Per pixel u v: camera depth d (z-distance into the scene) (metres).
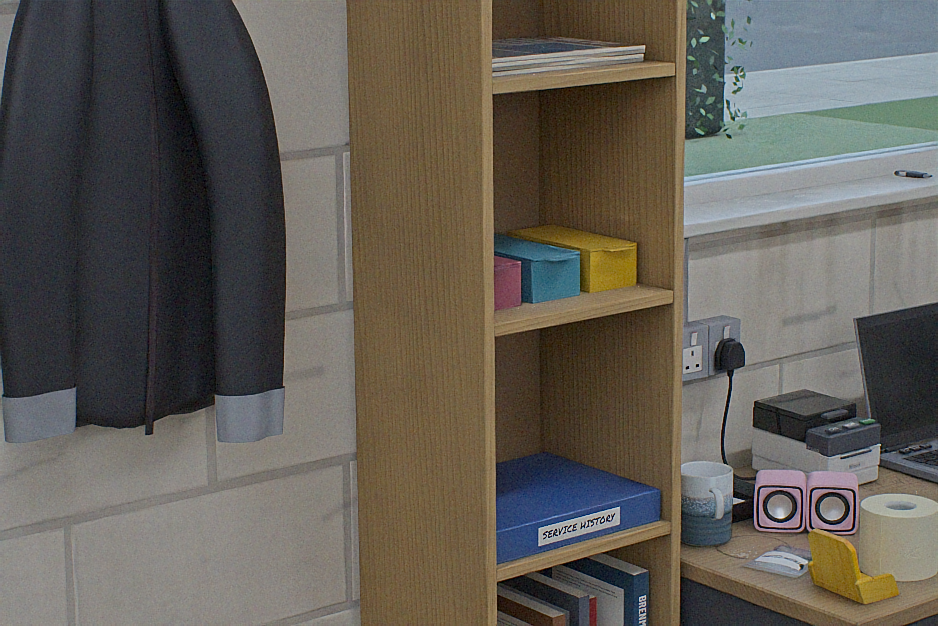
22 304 2.575
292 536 3.066
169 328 2.763
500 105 3.146
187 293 2.782
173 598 2.956
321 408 3.061
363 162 2.974
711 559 3.139
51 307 2.595
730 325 3.490
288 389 3.020
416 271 2.912
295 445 3.043
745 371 3.595
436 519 2.957
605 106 3.075
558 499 3.045
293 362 3.017
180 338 2.785
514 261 2.917
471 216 2.798
